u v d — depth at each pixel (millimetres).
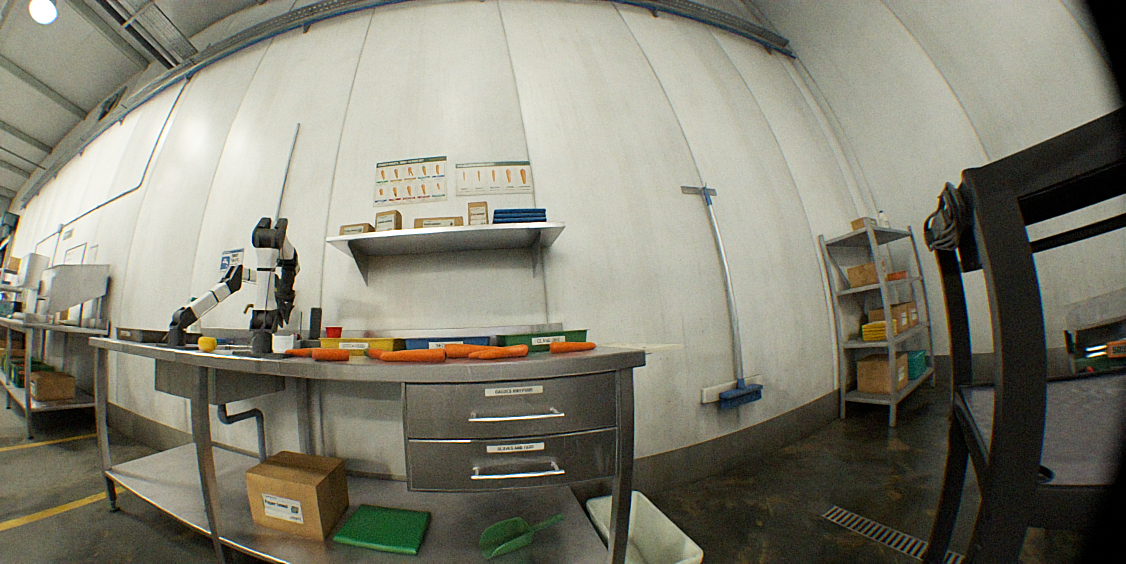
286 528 654
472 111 1547
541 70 1604
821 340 1112
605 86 1556
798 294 1193
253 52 1943
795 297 1192
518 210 1151
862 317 1074
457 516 854
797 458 850
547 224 1085
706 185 1376
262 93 1759
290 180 1532
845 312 1121
